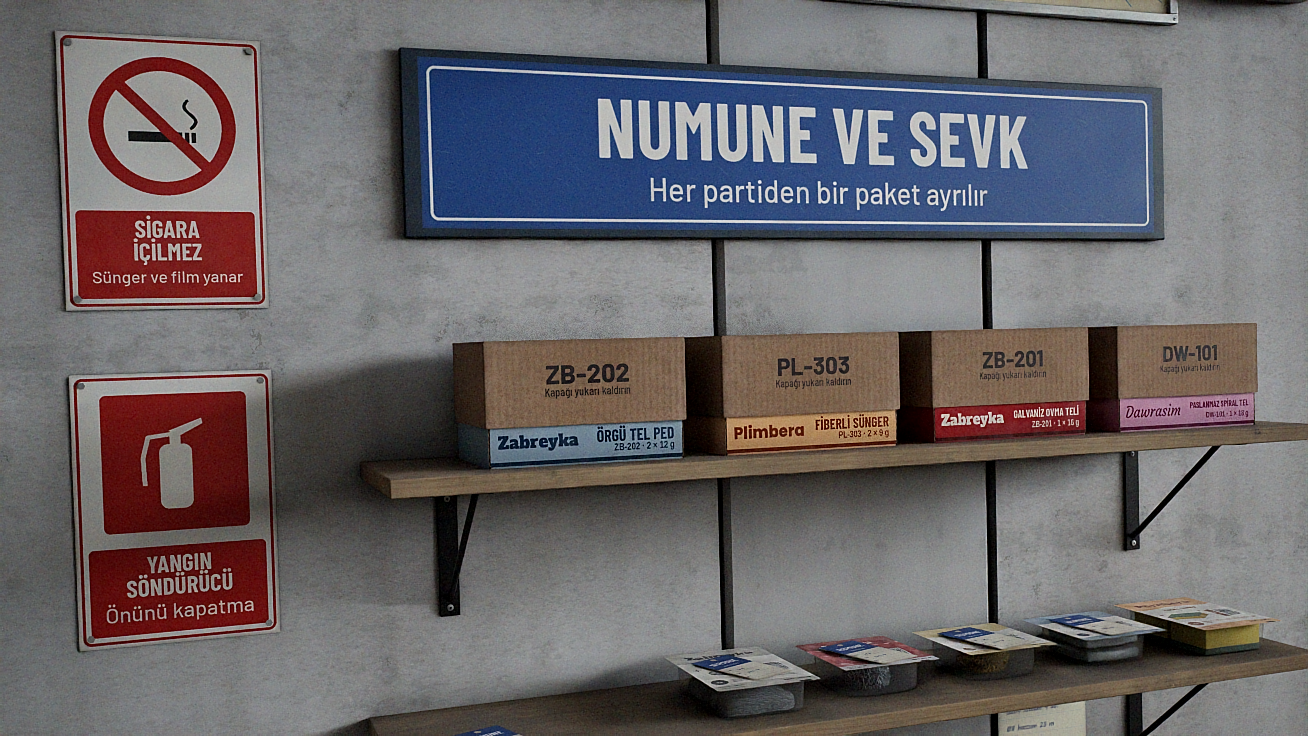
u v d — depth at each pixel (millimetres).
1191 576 1914
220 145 1436
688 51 1627
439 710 1524
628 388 1398
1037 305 1812
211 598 1441
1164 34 1879
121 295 1404
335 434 1487
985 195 1766
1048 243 1817
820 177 1679
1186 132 1896
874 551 1731
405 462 1464
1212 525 1926
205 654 1442
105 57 1394
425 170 1504
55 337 1385
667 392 1413
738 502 1661
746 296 1660
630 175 1590
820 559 1703
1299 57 1967
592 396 1384
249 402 1451
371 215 1496
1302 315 1978
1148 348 1634
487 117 1528
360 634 1500
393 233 1505
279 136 1460
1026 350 1572
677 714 1481
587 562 1593
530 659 1571
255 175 1449
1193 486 1912
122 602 1410
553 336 1573
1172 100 1886
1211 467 1923
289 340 1467
